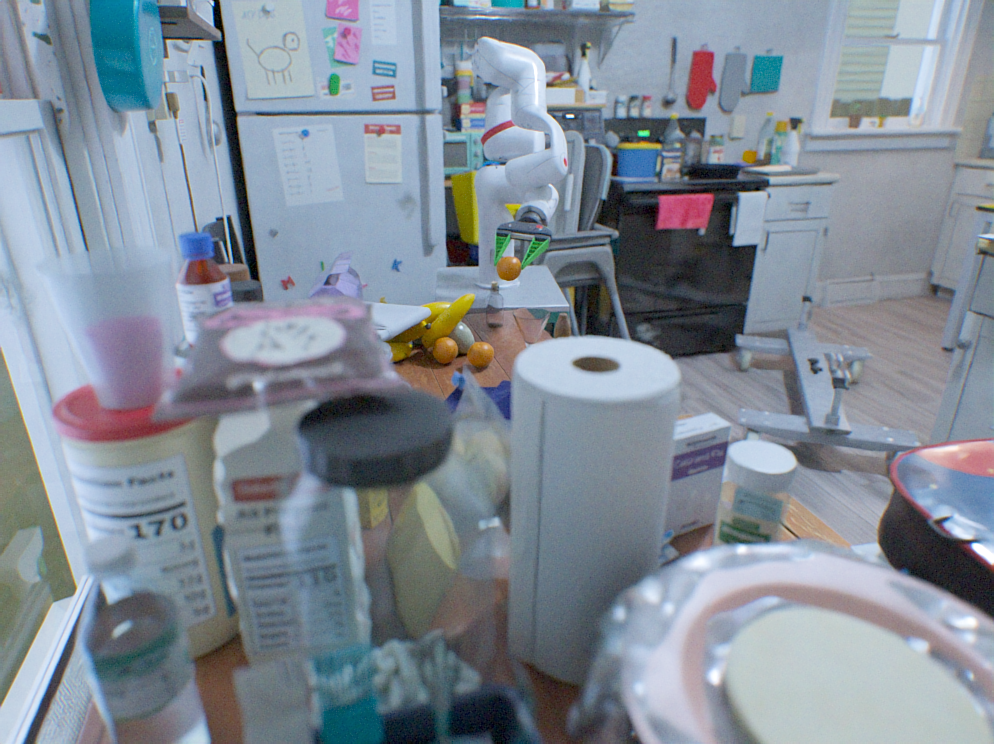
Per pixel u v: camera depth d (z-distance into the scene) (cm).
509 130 164.0
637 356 54.5
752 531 61.7
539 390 49.0
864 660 41.0
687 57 346.9
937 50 390.2
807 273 344.8
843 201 405.9
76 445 51.2
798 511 135.8
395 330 119.4
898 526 69.7
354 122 243.4
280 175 243.6
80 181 94.0
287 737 36.7
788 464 60.4
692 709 38.1
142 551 54.8
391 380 42.0
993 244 179.3
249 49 226.0
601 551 51.8
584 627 55.0
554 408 48.3
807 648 41.9
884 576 48.1
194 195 163.8
